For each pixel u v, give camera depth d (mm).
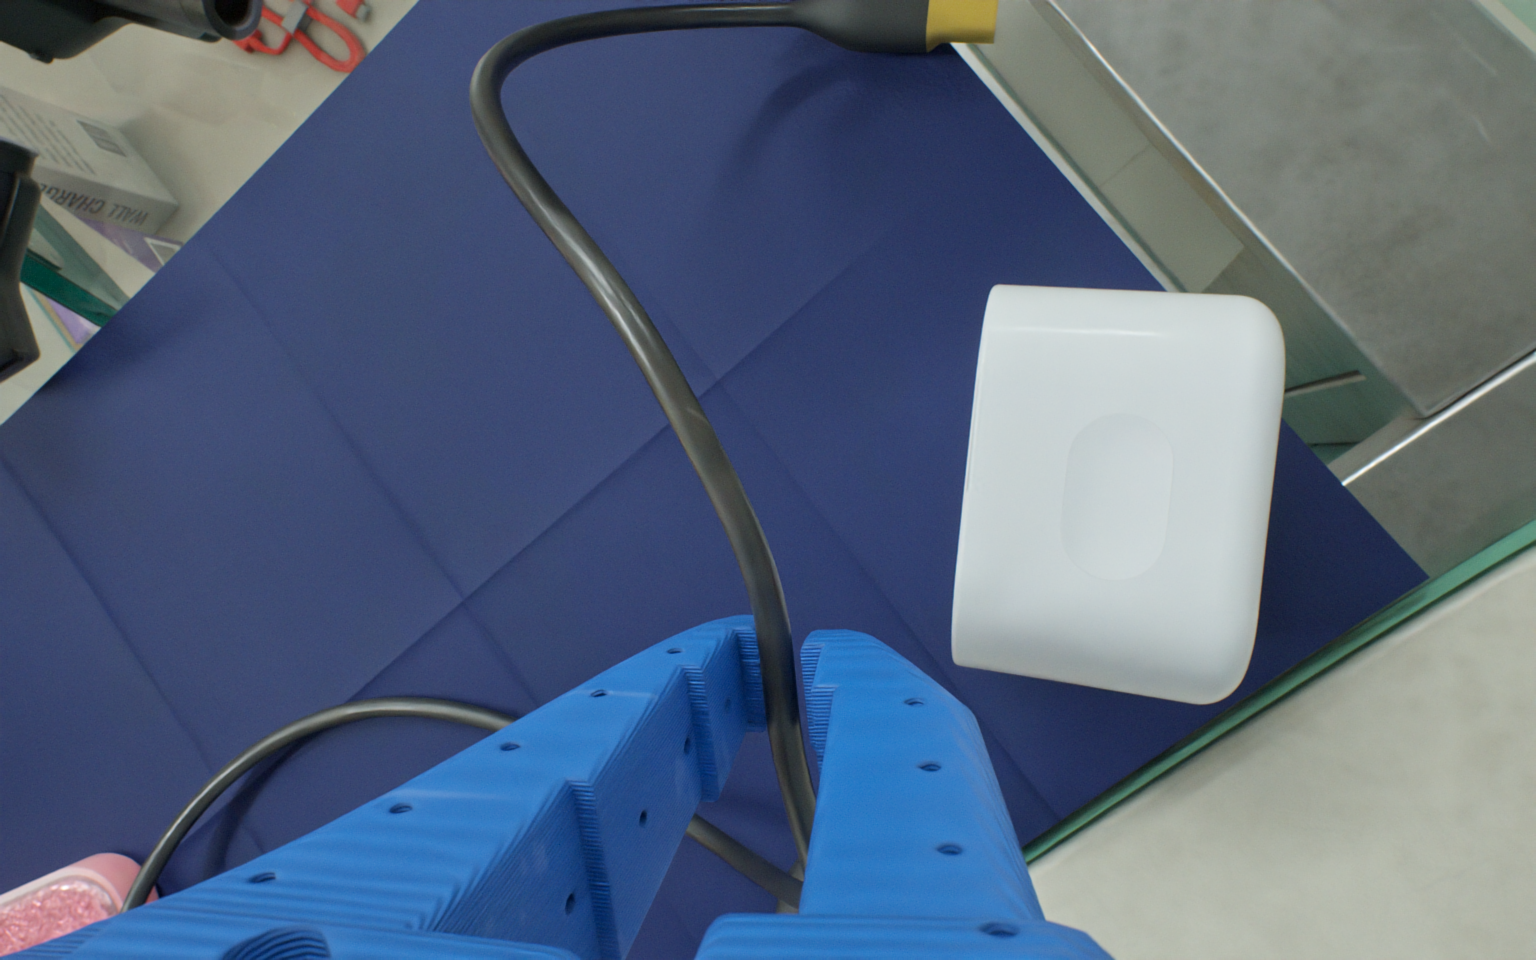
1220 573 117
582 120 191
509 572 195
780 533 182
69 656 221
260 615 209
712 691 101
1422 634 158
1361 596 159
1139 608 119
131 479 217
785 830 182
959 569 124
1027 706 171
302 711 207
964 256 173
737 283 183
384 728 202
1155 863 168
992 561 123
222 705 212
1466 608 157
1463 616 157
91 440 219
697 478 186
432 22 198
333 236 204
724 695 104
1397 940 160
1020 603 123
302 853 74
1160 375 119
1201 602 118
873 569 178
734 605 184
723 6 167
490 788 81
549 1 192
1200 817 166
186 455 213
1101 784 169
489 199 196
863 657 98
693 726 101
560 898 80
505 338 195
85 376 219
